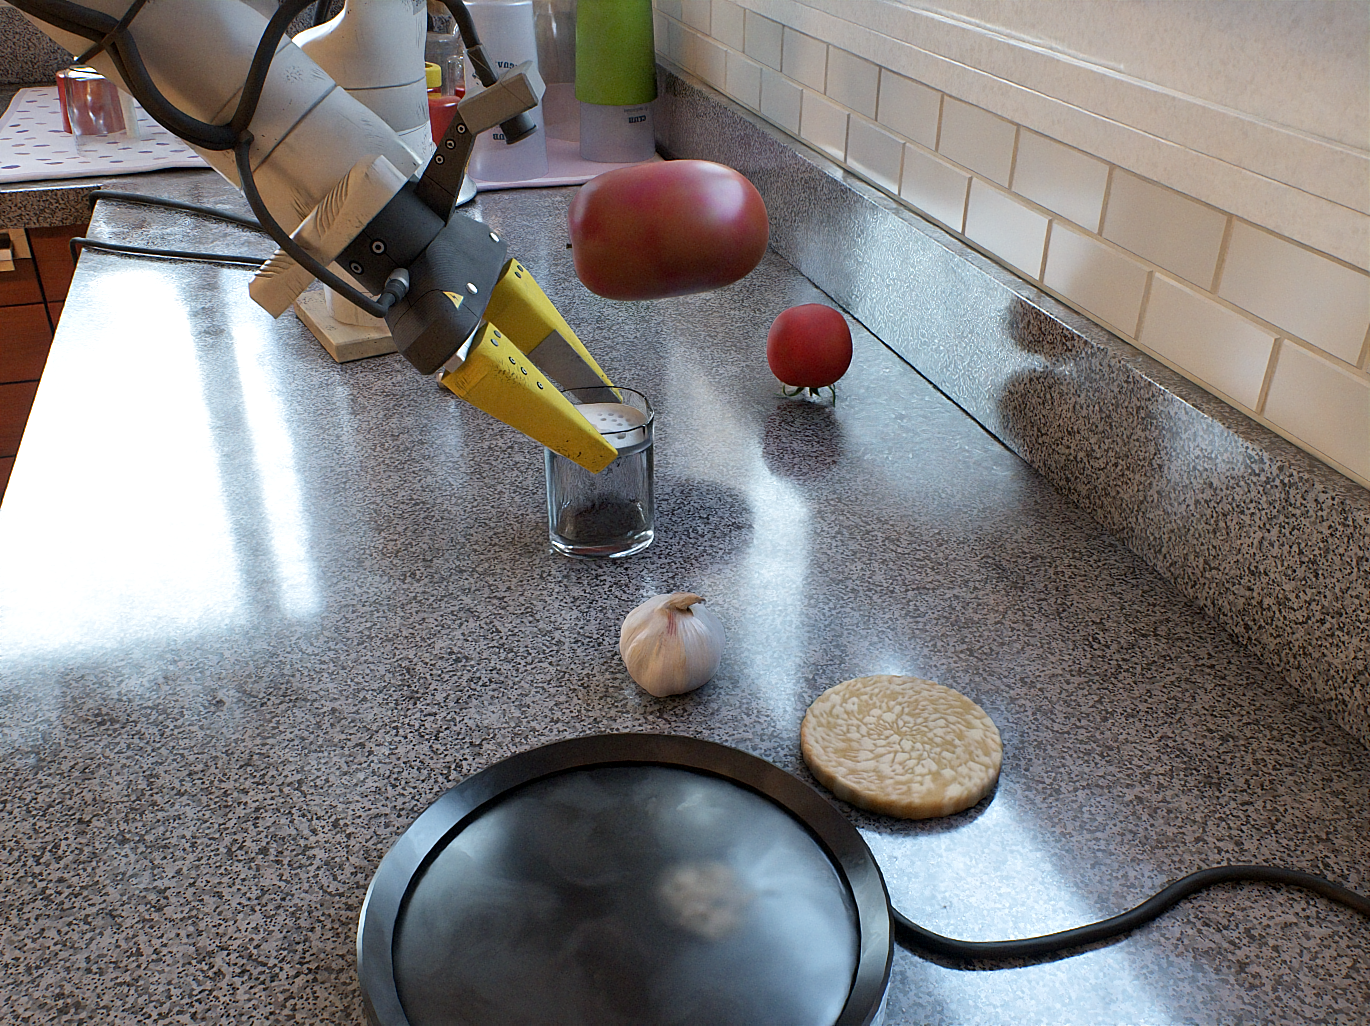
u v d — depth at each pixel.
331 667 0.594
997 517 0.725
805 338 0.819
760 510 0.729
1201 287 0.637
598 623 0.628
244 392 0.863
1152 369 0.665
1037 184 0.762
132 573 0.663
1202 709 0.574
